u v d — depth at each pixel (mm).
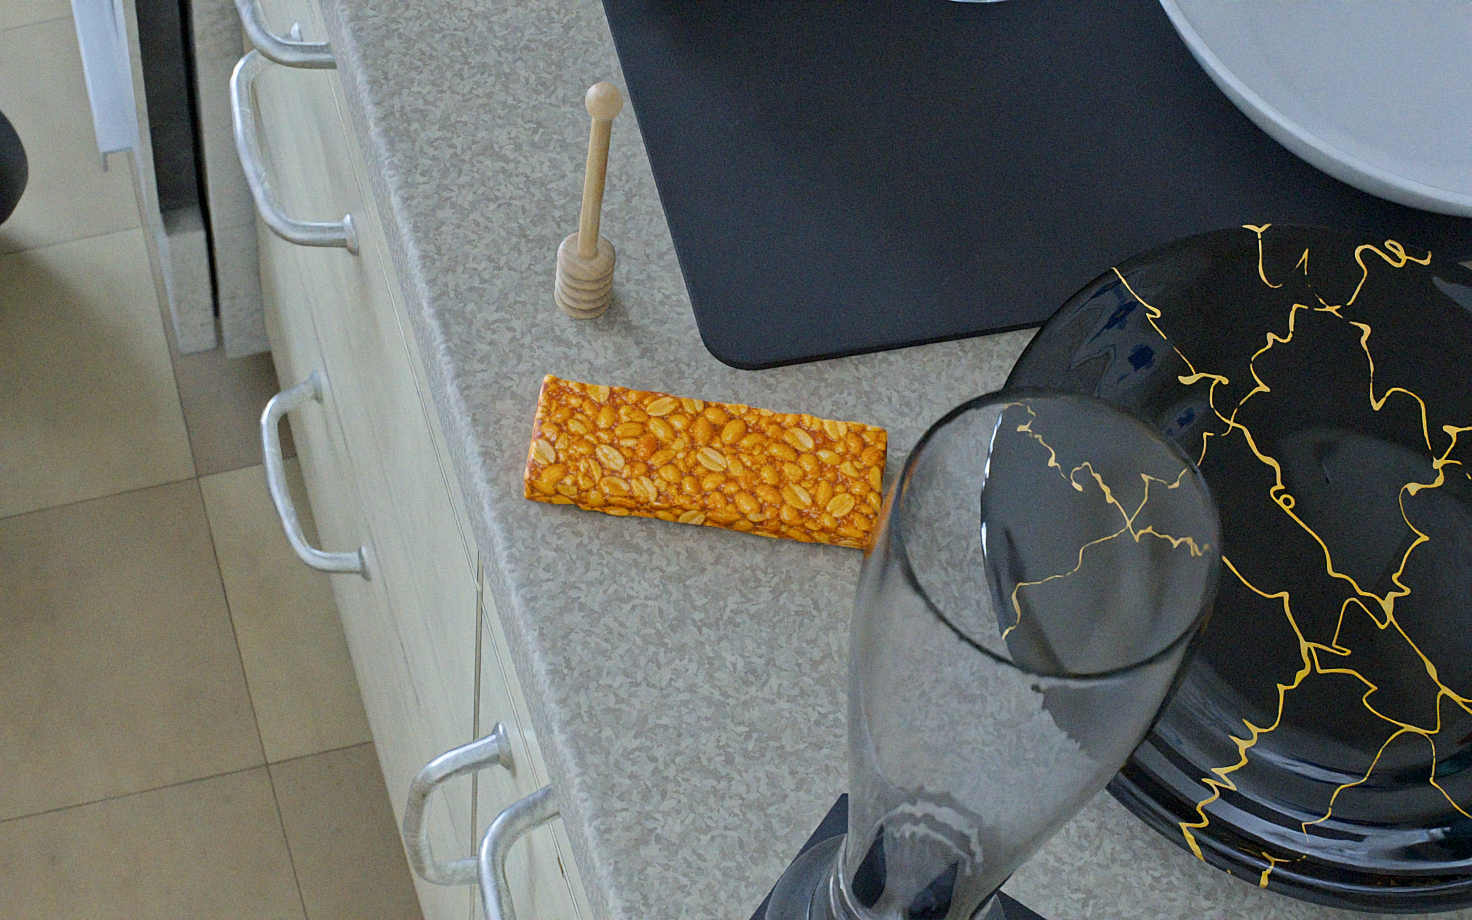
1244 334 869
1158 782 752
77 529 1819
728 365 858
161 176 1685
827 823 759
